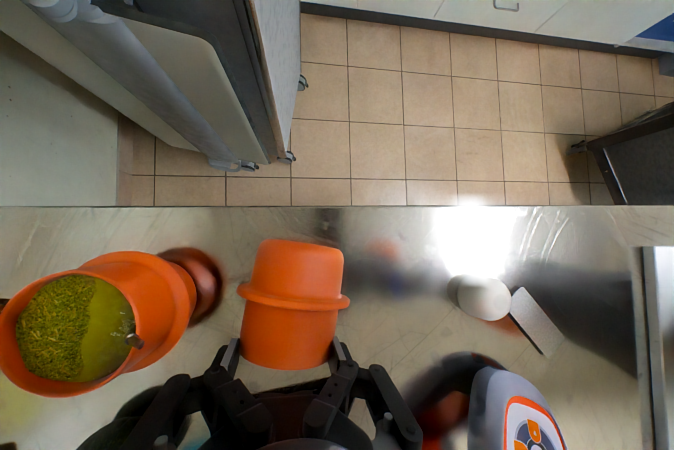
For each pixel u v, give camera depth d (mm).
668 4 1158
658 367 331
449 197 1298
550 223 326
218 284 253
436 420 284
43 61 702
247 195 1125
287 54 732
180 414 136
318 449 83
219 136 667
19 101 641
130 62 371
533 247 319
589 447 316
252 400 124
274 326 174
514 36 1396
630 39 1425
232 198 1113
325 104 1213
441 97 1326
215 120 568
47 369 155
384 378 159
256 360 173
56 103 738
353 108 1237
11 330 151
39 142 688
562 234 328
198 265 251
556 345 311
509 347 305
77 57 404
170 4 391
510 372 278
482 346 299
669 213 363
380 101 1264
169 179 1073
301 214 271
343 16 1244
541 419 250
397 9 1149
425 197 1275
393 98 1277
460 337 295
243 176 1129
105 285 166
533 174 1396
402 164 1264
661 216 360
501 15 1195
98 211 238
